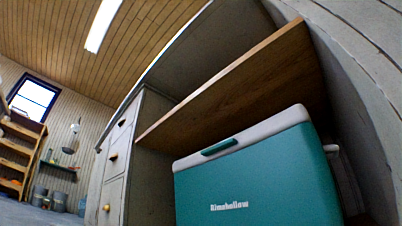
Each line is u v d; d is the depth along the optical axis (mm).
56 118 2417
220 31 596
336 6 167
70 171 2180
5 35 1390
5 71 1681
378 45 110
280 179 279
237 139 398
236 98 406
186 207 432
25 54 1882
